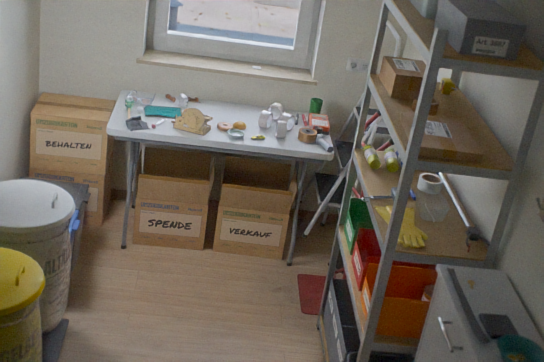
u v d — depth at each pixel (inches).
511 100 113.74
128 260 169.72
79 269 163.99
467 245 112.52
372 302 113.75
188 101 179.19
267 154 163.81
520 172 105.27
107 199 186.60
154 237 175.52
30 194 128.72
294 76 183.40
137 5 174.06
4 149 155.86
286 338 152.99
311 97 184.91
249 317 157.43
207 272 169.94
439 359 102.49
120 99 174.26
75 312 150.80
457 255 111.11
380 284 112.12
